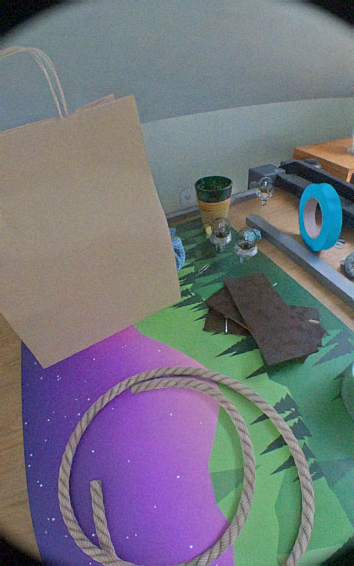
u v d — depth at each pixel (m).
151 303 0.426
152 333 0.418
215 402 0.331
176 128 1.227
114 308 0.387
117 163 0.315
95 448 0.300
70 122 0.271
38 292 0.310
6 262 0.274
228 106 1.236
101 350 0.403
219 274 0.508
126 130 0.293
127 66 0.730
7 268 0.278
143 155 0.317
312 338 0.366
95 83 0.762
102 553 0.207
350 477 0.252
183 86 0.942
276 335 0.366
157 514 0.247
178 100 1.041
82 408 0.338
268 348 0.351
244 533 0.228
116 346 0.406
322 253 0.529
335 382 0.333
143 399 0.341
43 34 0.496
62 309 0.340
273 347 0.351
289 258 0.526
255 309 0.405
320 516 0.230
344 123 1.591
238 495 0.254
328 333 0.389
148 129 1.180
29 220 0.285
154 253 0.373
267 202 0.692
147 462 0.286
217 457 0.284
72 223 0.305
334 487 0.247
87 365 0.385
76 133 0.281
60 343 0.372
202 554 0.213
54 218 0.296
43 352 0.368
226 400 0.320
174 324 0.428
